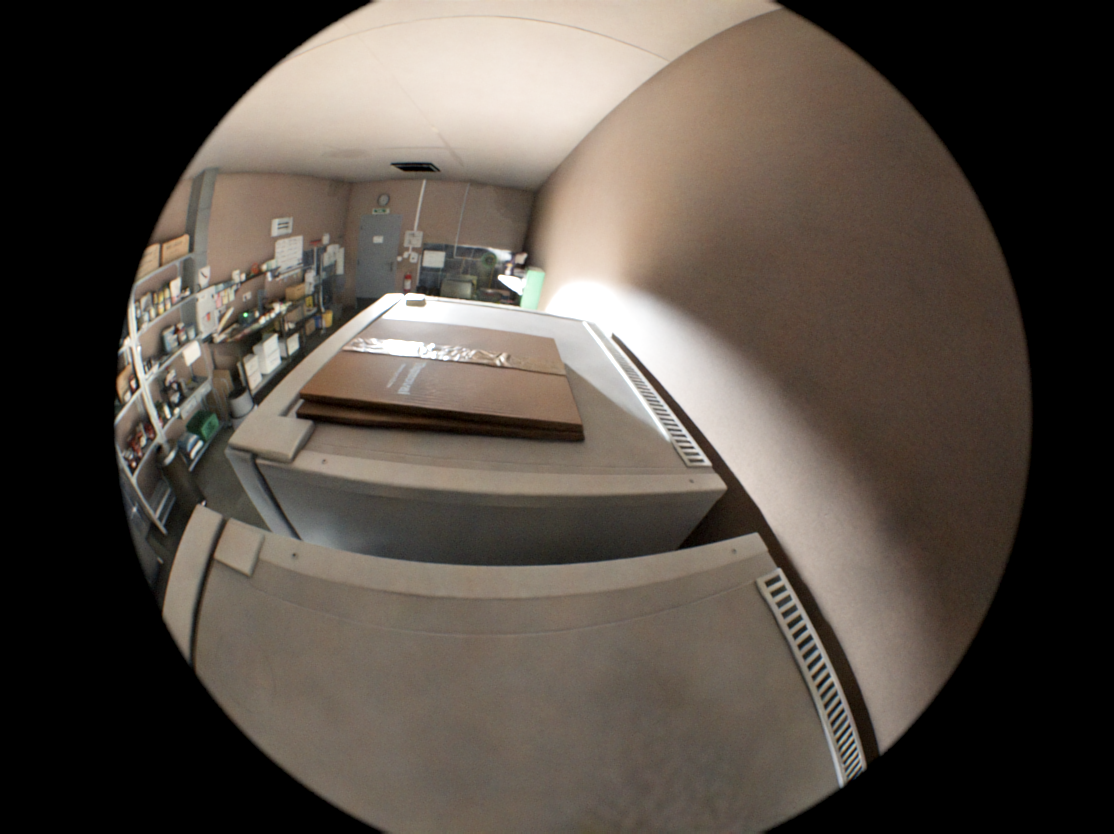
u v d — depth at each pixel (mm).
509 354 482
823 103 132
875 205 149
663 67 513
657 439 428
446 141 1831
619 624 190
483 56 535
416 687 112
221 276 1278
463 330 528
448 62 541
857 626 154
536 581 208
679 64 427
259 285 2098
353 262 4471
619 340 839
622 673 155
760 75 207
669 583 231
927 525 116
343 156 1744
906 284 144
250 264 1758
